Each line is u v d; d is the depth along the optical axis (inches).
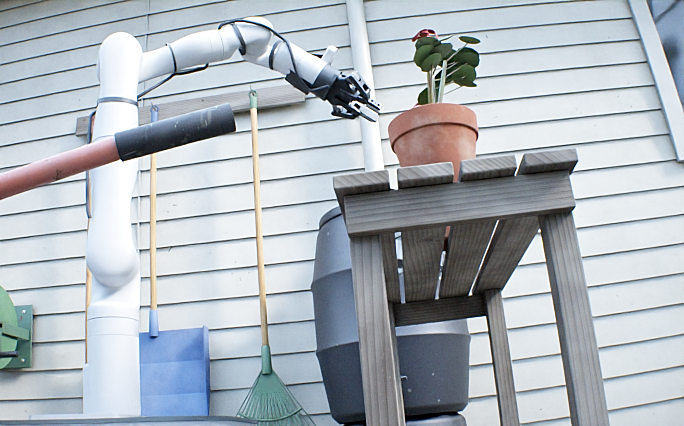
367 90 56.06
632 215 95.32
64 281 101.17
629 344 89.45
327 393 78.69
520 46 106.61
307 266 98.24
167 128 27.14
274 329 95.62
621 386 87.56
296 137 105.28
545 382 88.86
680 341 88.60
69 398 95.10
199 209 102.83
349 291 76.56
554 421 87.20
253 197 102.62
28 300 100.90
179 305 98.28
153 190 101.07
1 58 117.88
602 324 90.78
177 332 93.74
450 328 75.78
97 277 44.00
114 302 43.35
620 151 98.98
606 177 97.89
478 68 106.09
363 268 31.37
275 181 103.33
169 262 100.52
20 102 114.03
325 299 79.09
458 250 43.43
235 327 96.36
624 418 86.04
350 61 108.84
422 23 110.10
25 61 117.09
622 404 86.53
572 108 102.11
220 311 97.22
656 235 93.97
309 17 112.78
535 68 104.99
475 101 104.04
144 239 102.19
